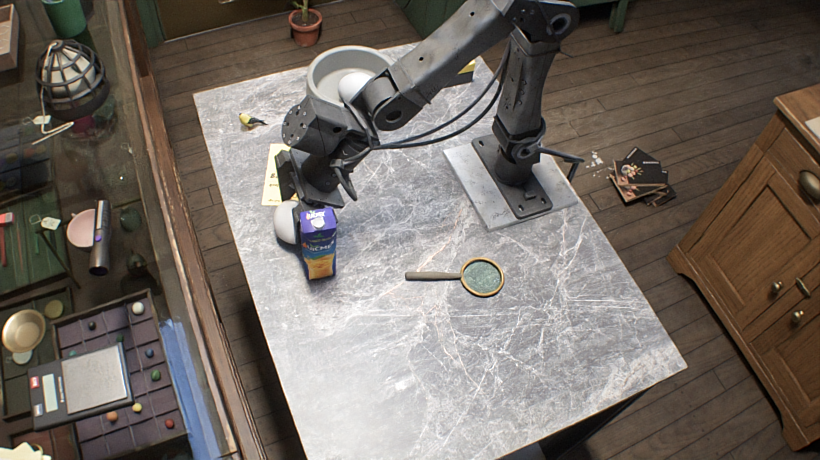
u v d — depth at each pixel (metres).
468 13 0.773
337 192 0.940
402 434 0.856
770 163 1.554
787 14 3.139
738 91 2.675
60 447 1.170
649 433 1.745
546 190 1.108
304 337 0.928
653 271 2.072
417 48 0.813
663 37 2.846
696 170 2.359
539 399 0.899
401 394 0.889
